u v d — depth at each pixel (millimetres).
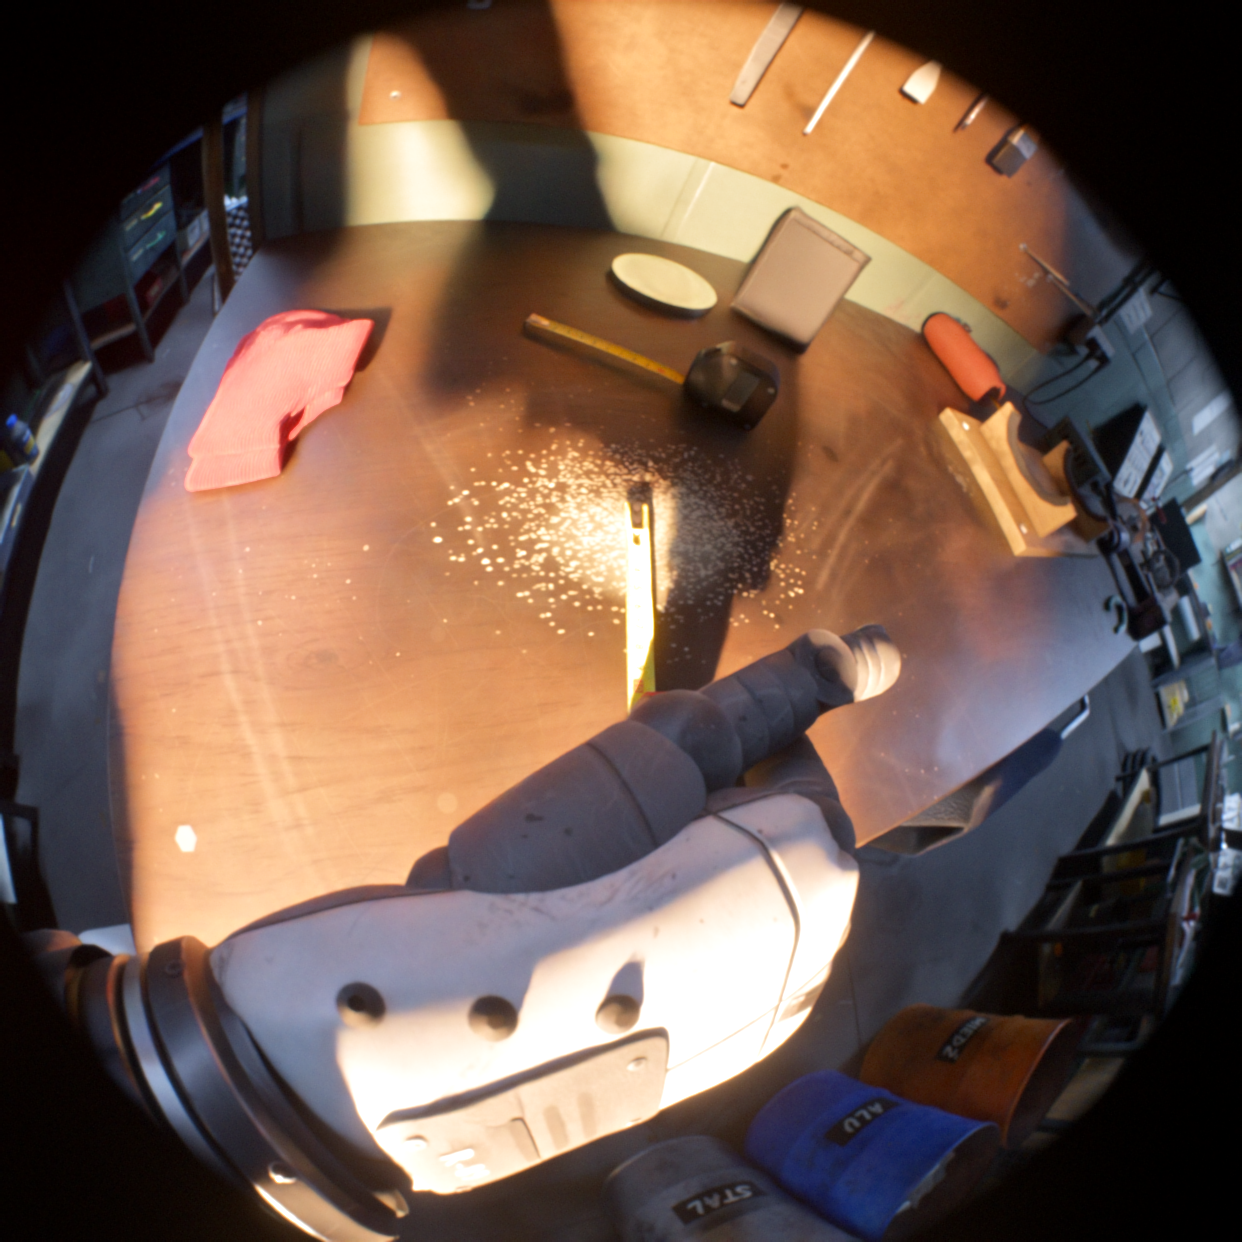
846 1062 962
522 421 267
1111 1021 704
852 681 96
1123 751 2062
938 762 271
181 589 177
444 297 294
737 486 297
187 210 1055
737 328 381
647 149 313
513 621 223
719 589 263
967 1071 652
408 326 274
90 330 813
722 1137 808
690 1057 55
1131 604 596
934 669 298
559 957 50
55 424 692
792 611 274
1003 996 1167
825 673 94
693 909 57
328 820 170
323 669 190
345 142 221
